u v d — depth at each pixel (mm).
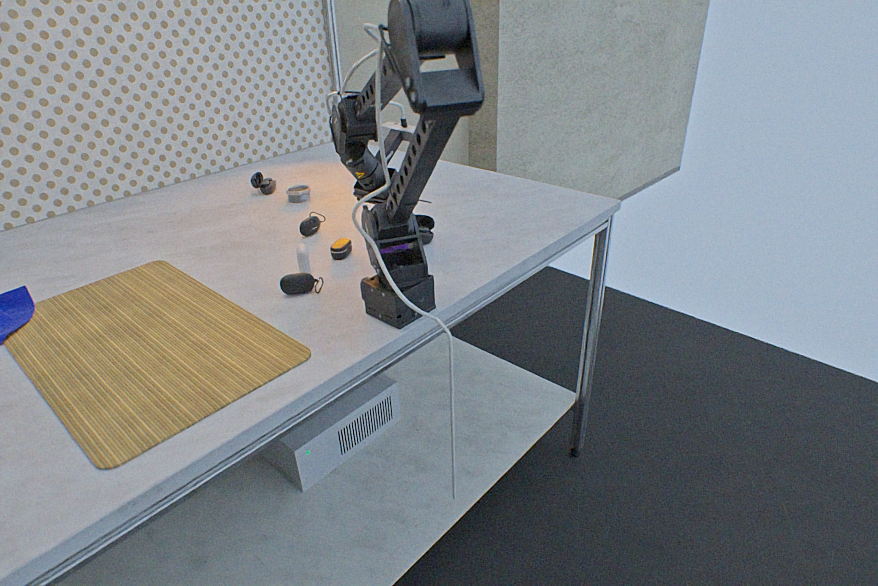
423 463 1600
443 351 2081
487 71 2759
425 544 1368
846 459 1870
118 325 989
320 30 1931
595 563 1570
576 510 1731
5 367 893
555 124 3217
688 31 4068
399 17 605
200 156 1752
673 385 2243
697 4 4031
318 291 1080
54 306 1057
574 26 3039
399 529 1408
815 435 1974
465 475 1556
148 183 1658
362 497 1499
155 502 681
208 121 1736
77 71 1432
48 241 1350
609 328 2621
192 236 1348
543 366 2380
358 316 1001
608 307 2787
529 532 1667
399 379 1942
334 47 1962
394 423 1741
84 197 1539
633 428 2037
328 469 1569
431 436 1694
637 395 2197
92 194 1552
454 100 621
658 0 3605
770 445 1940
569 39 3045
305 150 2020
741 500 1741
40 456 717
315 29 1915
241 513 1463
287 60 1873
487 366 1993
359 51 2341
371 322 982
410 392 1879
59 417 777
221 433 747
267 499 1501
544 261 1285
